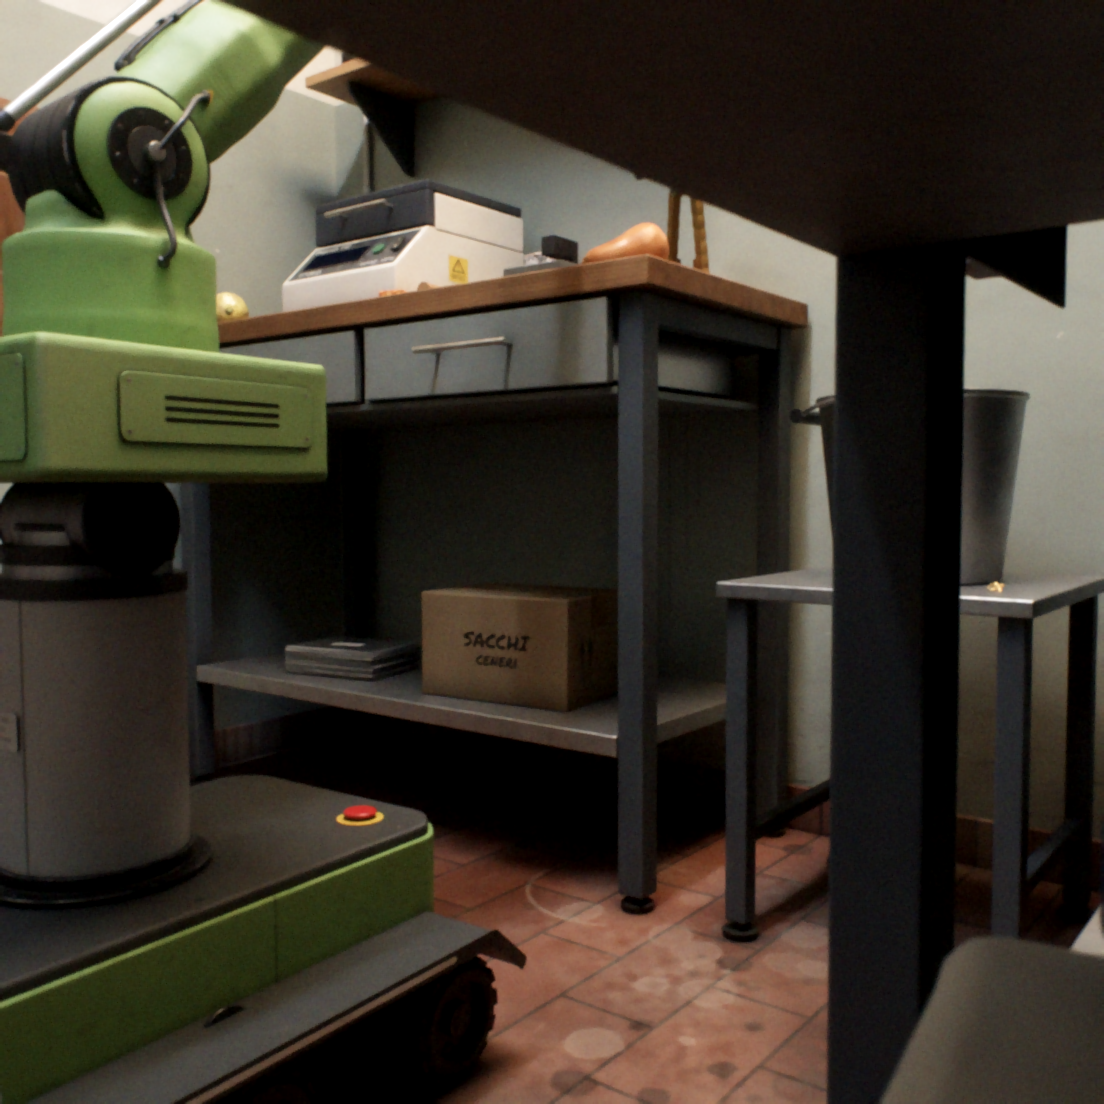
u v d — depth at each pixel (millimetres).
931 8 202
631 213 1983
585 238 2049
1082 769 1425
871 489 421
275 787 1224
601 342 1435
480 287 1556
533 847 1736
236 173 2257
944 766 429
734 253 1858
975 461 1276
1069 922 1433
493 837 1786
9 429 734
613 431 2029
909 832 418
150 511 923
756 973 1285
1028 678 1161
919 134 275
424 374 1638
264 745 2345
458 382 1596
